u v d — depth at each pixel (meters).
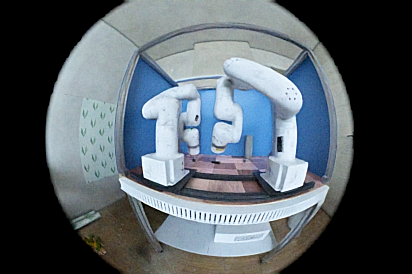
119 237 0.302
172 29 0.715
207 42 1.029
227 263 0.243
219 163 0.551
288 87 0.125
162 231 0.447
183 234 0.452
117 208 0.679
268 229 0.302
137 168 0.398
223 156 0.766
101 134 0.719
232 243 0.346
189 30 0.214
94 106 0.571
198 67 1.083
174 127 0.301
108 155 0.819
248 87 0.306
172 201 0.209
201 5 0.308
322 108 0.149
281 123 0.216
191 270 0.192
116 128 0.290
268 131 0.708
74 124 0.332
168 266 0.202
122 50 0.652
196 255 0.355
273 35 0.139
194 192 0.227
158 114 0.294
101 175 0.667
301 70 0.215
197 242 0.383
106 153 0.790
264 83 0.164
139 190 0.229
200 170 0.451
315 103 0.191
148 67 0.418
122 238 0.311
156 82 0.526
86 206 0.296
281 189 0.165
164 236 0.402
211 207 0.192
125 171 0.290
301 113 0.323
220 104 0.355
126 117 0.348
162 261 0.240
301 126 0.335
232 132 0.359
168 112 0.282
